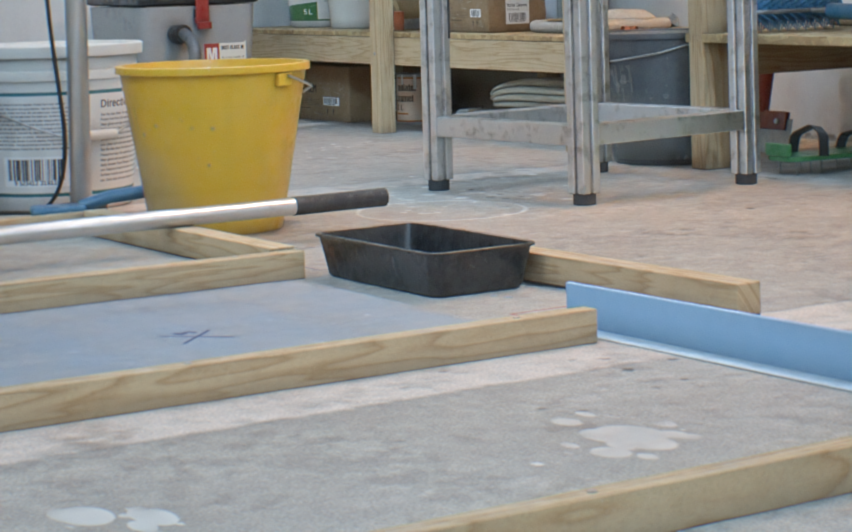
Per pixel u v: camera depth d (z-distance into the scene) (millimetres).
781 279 2783
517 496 1691
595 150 3679
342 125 5669
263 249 2922
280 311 2632
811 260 2948
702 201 3692
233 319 2581
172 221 3153
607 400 2050
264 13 6231
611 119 4197
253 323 2548
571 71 3677
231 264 2842
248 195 3377
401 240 2994
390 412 2021
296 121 3456
